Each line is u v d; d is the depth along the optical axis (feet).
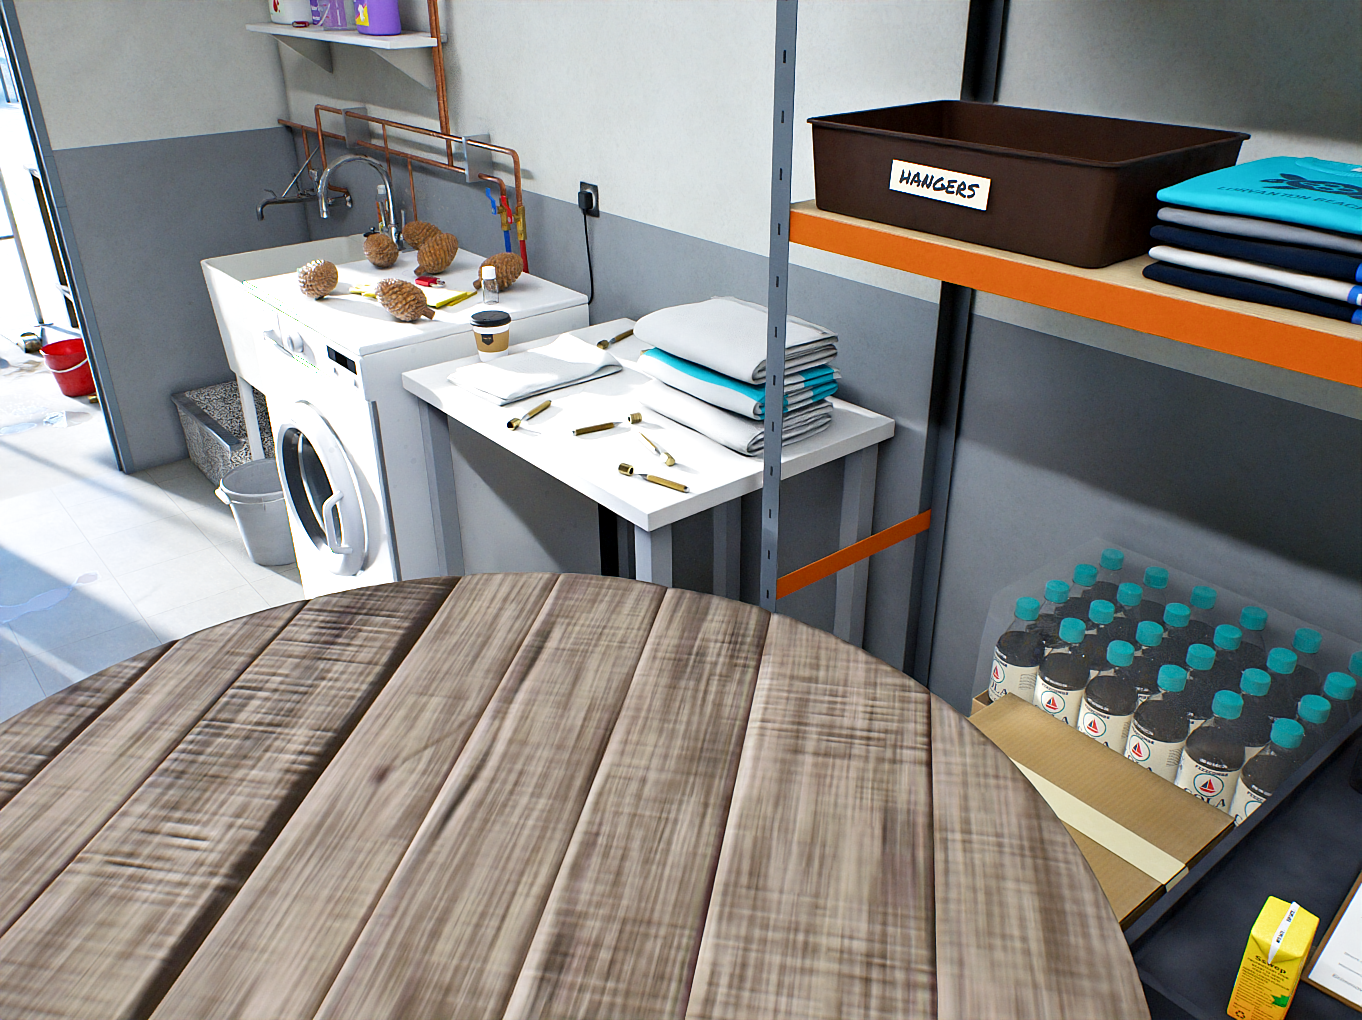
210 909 2.886
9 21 10.974
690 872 2.978
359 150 11.817
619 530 9.495
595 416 6.999
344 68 11.511
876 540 6.623
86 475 13.231
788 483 7.947
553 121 8.875
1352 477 4.919
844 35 6.370
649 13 7.606
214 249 12.992
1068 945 2.758
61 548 11.621
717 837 3.096
